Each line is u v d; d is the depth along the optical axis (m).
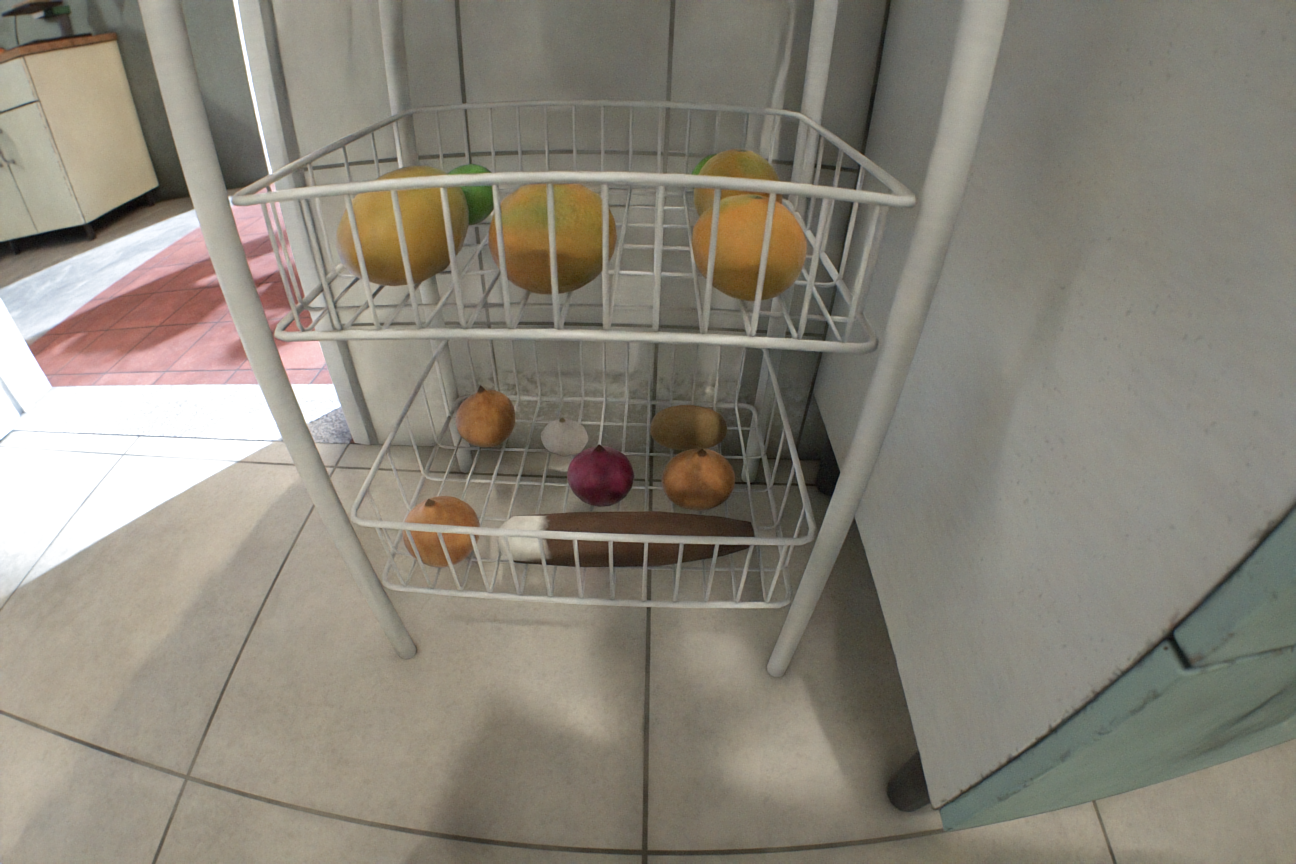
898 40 0.404
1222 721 0.220
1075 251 0.231
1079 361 0.233
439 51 0.448
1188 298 0.164
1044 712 0.237
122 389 0.866
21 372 0.790
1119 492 0.205
